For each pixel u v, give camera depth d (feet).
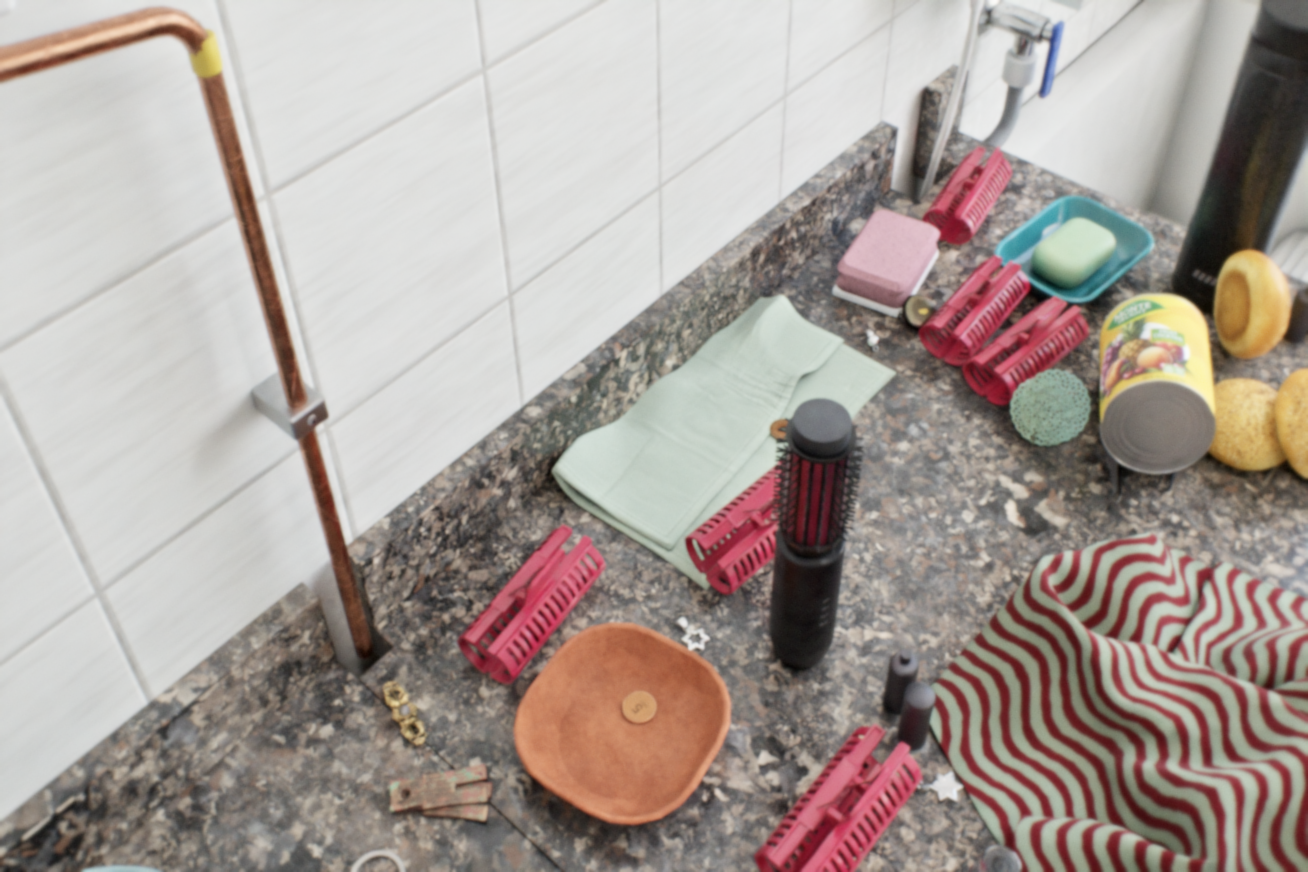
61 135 1.739
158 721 2.312
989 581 2.755
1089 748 2.454
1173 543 2.820
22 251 1.767
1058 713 2.494
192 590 2.305
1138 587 2.618
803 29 3.116
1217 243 3.222
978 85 4.087
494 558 2.821
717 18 2.816
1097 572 2.641
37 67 1.534
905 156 3.917
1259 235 3.175
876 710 2.536
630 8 2.568
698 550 2.822
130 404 2.022
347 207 2.202
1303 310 3.198
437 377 2.590
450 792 2.410
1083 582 2.643
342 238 2.224
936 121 3.822
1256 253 3.120
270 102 1.984
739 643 2.653
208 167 1.946
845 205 3.575
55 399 1.910
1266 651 2.482
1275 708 2.336
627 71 2.648
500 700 2.566
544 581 2.596
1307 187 5.128
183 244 1.971
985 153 3.888
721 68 2.912
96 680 2.216
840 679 2.588
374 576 2.612
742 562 2.799
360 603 2.544
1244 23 4.980
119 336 1.951
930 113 3.822
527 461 2.872
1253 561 2.781
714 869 2.311
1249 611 2.669
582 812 2.393
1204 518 2.868
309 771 2.462
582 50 2.508
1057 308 3.071
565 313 2.844
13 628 2.030
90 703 2.228
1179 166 5.464
